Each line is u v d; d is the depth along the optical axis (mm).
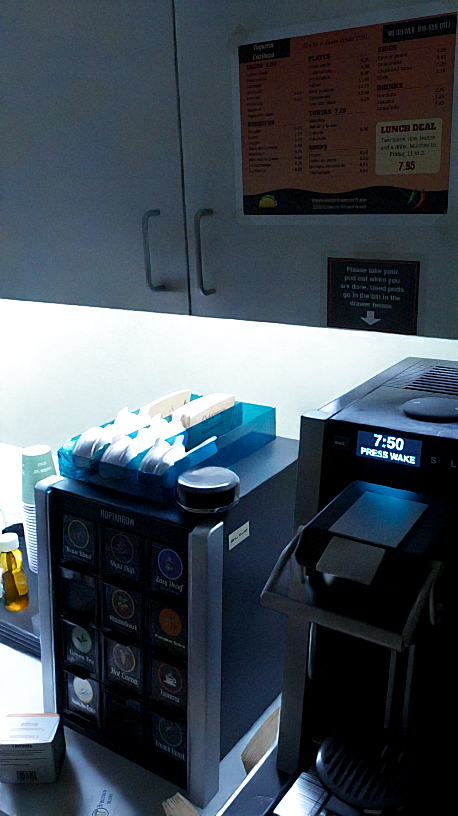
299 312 900
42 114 1050
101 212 1038
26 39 1029
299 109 828
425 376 885
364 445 726
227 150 896
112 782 1020
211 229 940
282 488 1085
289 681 801
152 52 918
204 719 941
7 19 1039
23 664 1278
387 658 739
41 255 1130
